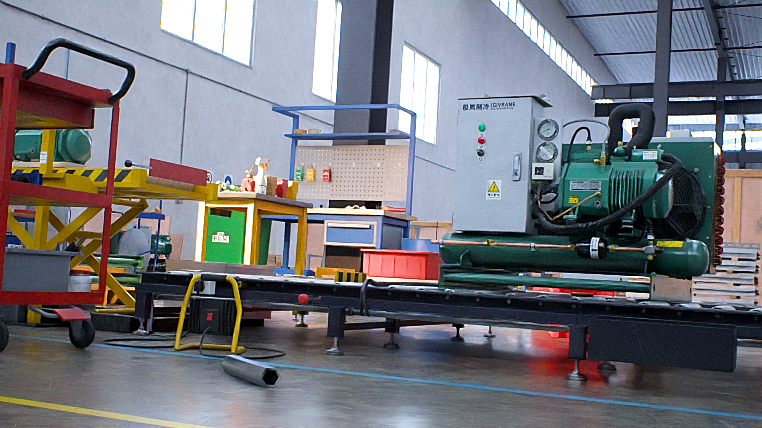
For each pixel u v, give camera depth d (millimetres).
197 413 1871
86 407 1863
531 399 2426
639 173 3321
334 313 3400
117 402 1953
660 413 2300
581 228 3284
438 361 3385
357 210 7022
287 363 2984
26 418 1697
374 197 7598
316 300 3429
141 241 10181
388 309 3309
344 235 7090
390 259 4948
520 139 3547
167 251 11266
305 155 7906
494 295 3148
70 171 3991
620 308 3004
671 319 2935
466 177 3636
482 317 3160
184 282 3739
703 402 2591
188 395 2120
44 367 2488
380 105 7235
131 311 4261
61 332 3673
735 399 2716
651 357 2788
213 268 4521
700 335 2731
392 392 2399
